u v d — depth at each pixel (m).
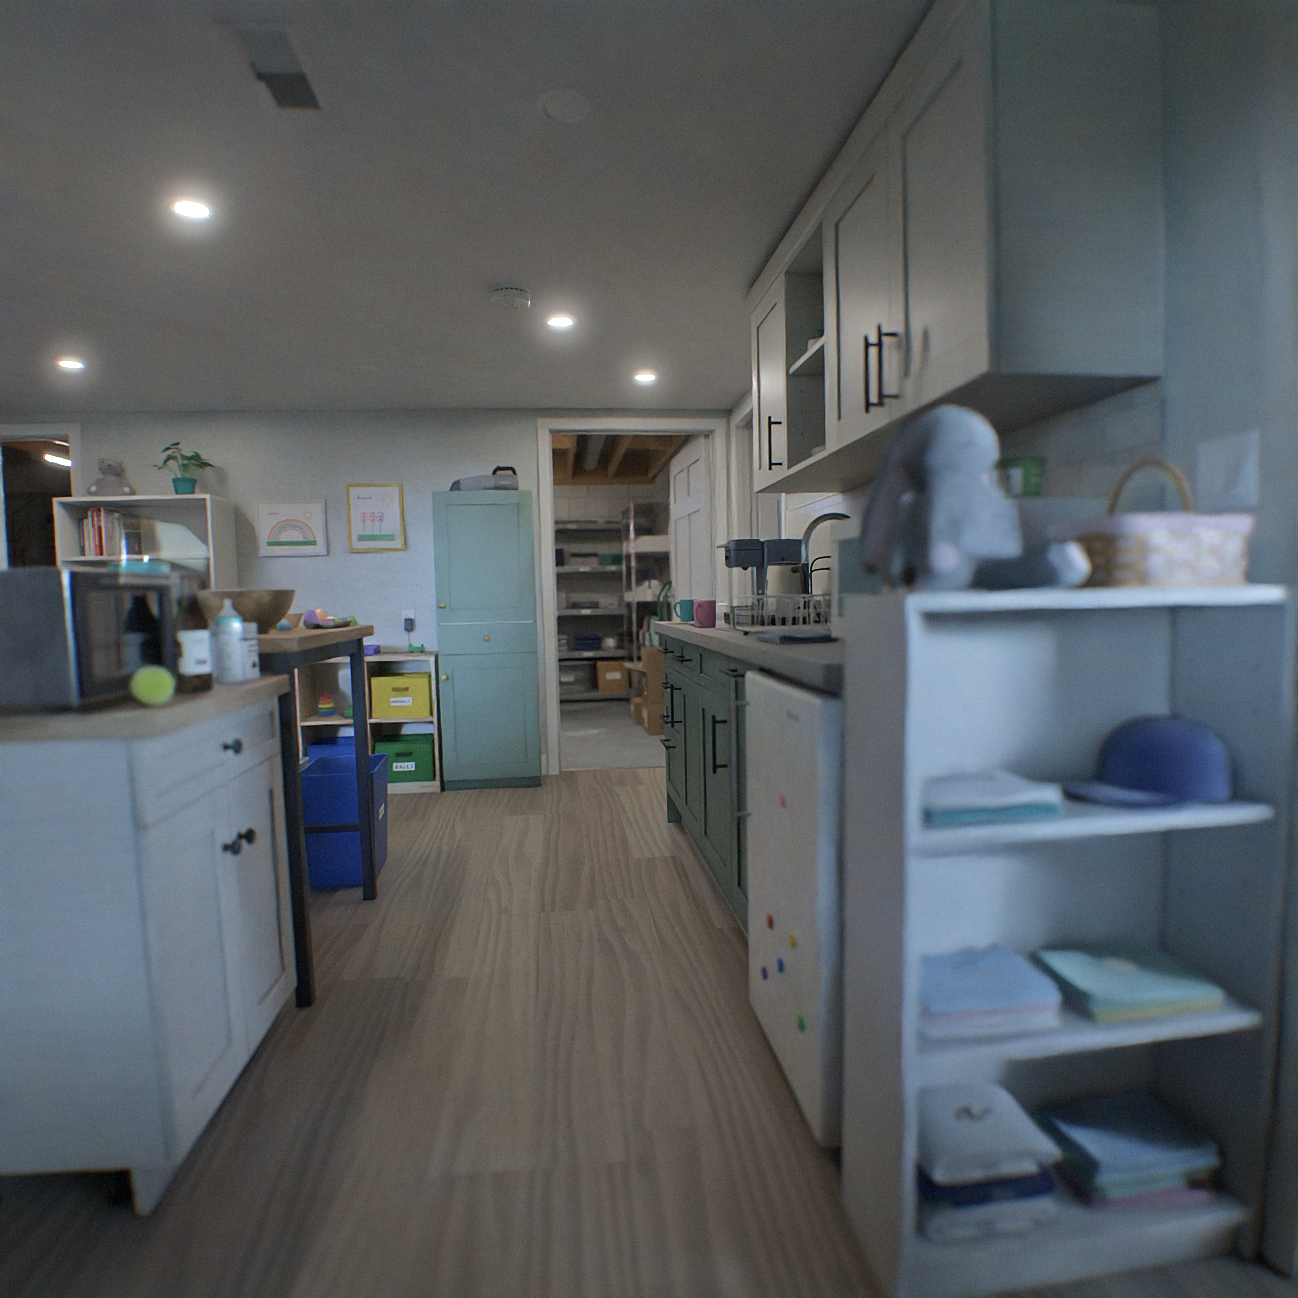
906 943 1.059
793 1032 1.569
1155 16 1.315
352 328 3.128
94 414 4.294
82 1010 1.281
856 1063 1.254
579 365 3.736
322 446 4.450
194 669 1.553
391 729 4.582
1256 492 1.187
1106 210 1.328
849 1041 1.283
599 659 8.229
